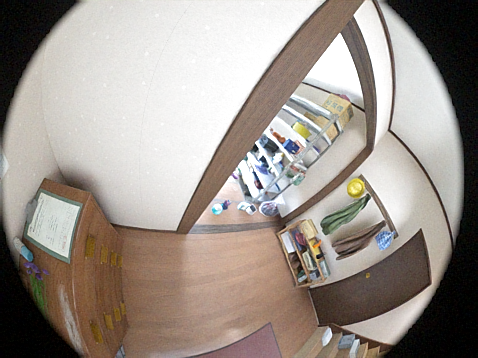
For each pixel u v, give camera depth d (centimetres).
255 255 127.4
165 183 51.3
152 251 78.5
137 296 45.9
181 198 63.0
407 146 38.3
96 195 42.3
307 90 177.6
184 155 43.0
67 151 19.8
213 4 9.1
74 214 17.7
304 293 109.0
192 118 33.4
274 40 18.8
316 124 132.6
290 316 77.2
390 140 61.5
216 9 10.5
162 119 30.7
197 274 84.7
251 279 102.7
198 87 26.9
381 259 48.9
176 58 19.2
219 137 41.2
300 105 187.2
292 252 150.7
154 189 52.2
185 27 13.2
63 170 22.6
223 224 136.9
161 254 81.2
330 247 115.1
